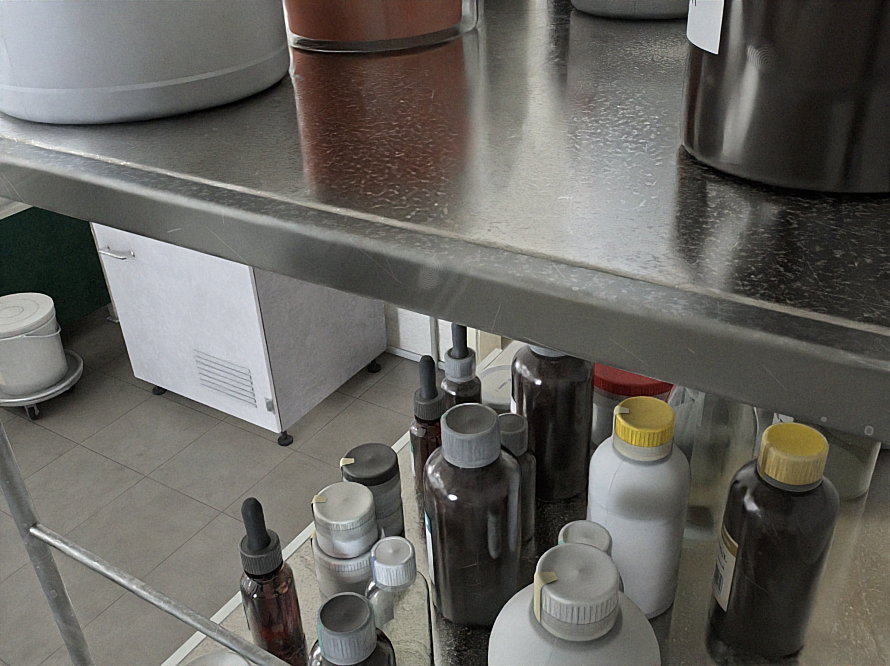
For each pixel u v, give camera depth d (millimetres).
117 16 265
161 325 2787
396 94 300
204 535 2456
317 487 2612
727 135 213
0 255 3055
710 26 208
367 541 552
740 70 203
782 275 173
